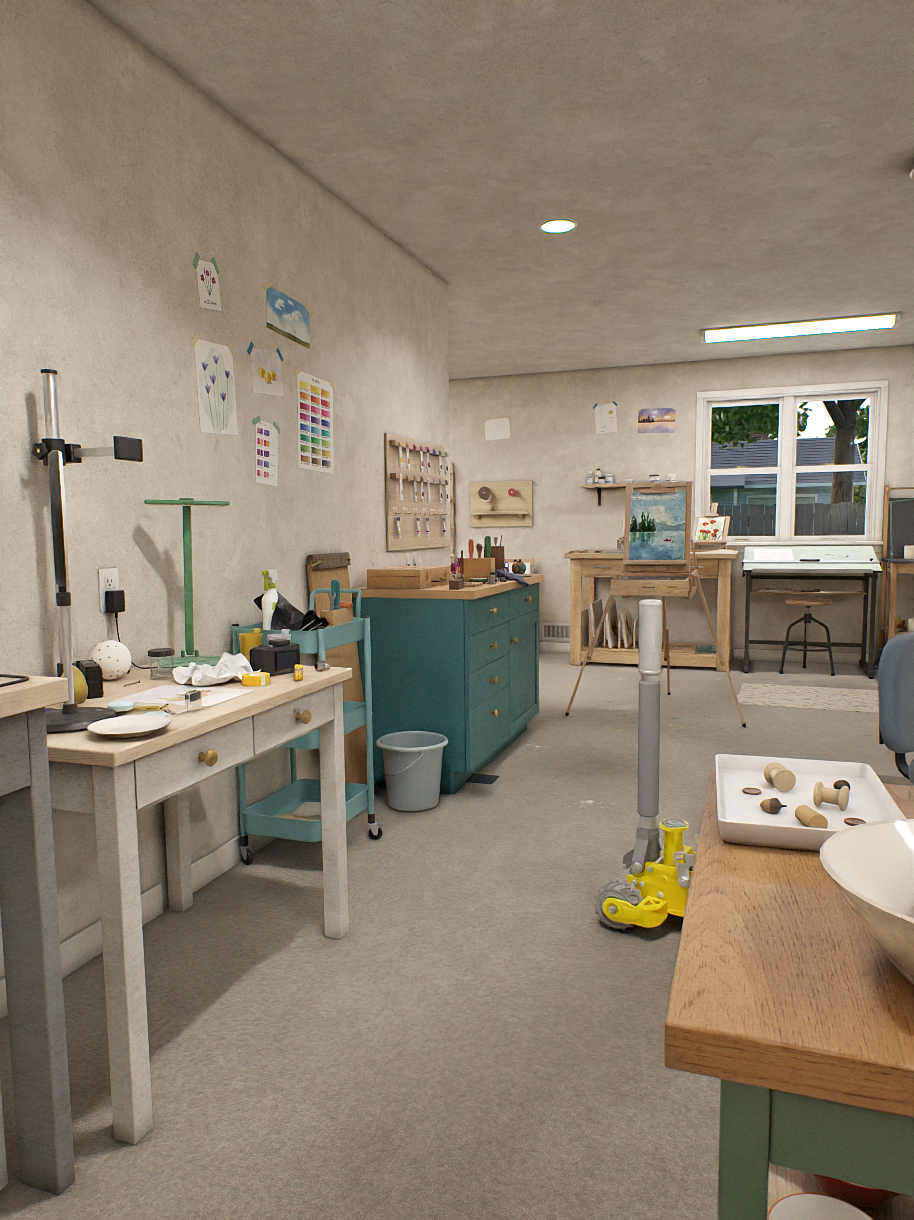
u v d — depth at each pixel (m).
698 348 6.336
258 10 2.153
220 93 2.559
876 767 3.834
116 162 2.220
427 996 2.003
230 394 2.723
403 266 4.013
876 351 6.375
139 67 2.293
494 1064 1.746
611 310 5.189
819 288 4.759
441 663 3.473
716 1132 1.543
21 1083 1.415
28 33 1.946
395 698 3.561
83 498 2.140
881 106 2.688
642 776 2.353
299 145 2.911
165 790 1.582
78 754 1.451
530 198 3.405
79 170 2.101
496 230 3.767
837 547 6.467
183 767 1.631
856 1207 1.029
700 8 2.167
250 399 2.832
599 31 2.262
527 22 2.218
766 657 6.860
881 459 6.428
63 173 2.053
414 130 2.812
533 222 3.674
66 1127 1.423
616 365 6.967
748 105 2.671
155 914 2.425
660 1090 1.660
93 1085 1.695
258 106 2.640
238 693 1.924
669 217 3.634
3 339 1.902
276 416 2.988
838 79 2.521
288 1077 1.713
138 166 2.298
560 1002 1.971
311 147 2.928
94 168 2.148
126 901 1.490
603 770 3.839
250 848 2.806
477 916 2.412
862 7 2.171
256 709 1.831
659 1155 1.488
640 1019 1.899
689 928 0.778
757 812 1.077
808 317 5.425
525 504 7.403
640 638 2.321
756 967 0.708
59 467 1.513
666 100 2.633
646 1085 1.675
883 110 2.714
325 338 3.311
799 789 1.168
